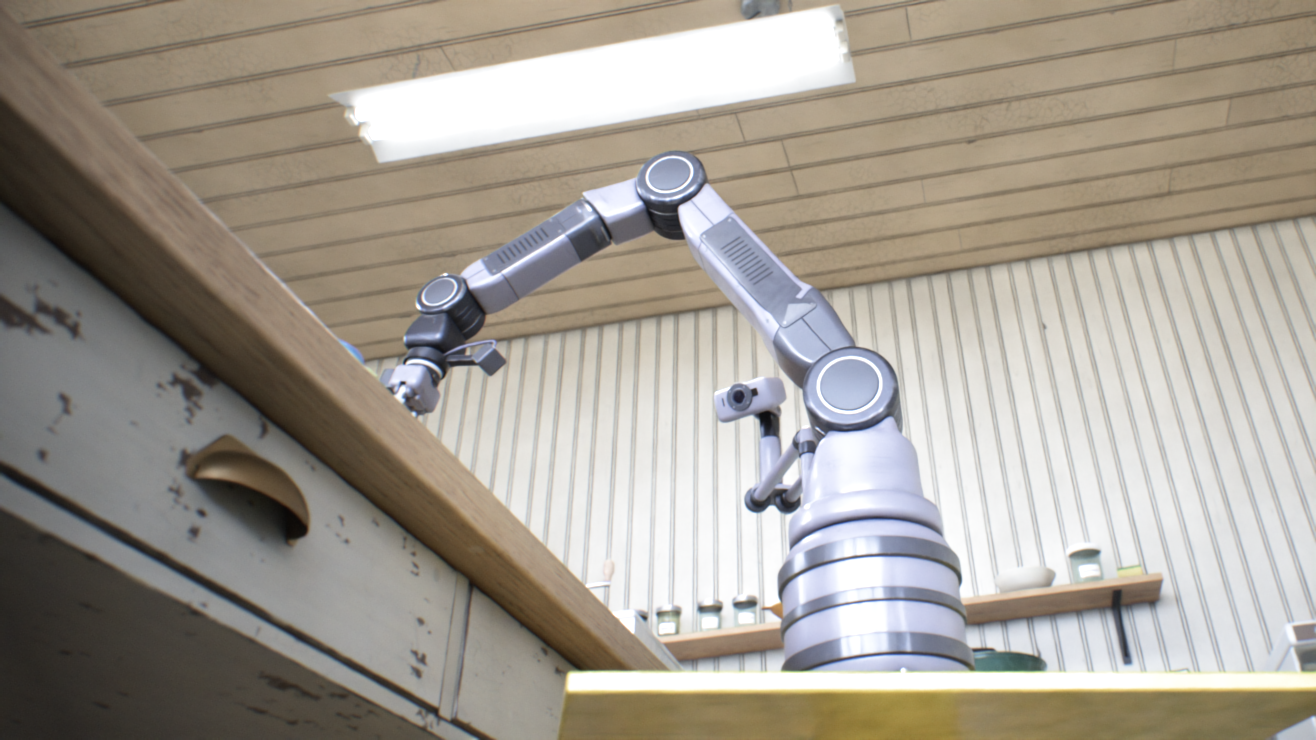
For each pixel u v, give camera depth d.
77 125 0.490
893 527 0.959
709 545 3.315
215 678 0.669
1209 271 3.588
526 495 3.513
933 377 3.524
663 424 3.583
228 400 0.630
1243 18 2.918
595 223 1.260
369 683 0.730
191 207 0.557
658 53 2.606
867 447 1.024
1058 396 3.417
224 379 0.633
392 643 0.762
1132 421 3.328
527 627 0.994
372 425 0.696
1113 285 3.615
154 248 0.536
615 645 1.076
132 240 0.530
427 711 0.798
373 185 3.189
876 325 3.673
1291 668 2.445
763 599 3.194
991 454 3.340
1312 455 3.180
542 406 3.699
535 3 2.707
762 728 0.727
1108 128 3.226
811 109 3.074
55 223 0.516
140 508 0.551
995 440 3.364
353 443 0.703
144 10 2.639
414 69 2.782
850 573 0.932
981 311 3.639
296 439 0.694
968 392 3.487
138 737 0.754
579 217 1.263
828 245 3.583
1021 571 2.948
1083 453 3.294
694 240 1.225
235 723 0.744
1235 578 3.014
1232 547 3.064
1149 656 2.933
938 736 0.779
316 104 2.920
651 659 1.180
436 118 2.695
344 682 0.703
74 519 0.512
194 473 0.591
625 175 3.234
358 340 3.812
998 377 3.487
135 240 0.530
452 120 2.689
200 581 0.590
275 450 0.666
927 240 3.595
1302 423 3.240
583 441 3.595
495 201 3.284
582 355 3.794
